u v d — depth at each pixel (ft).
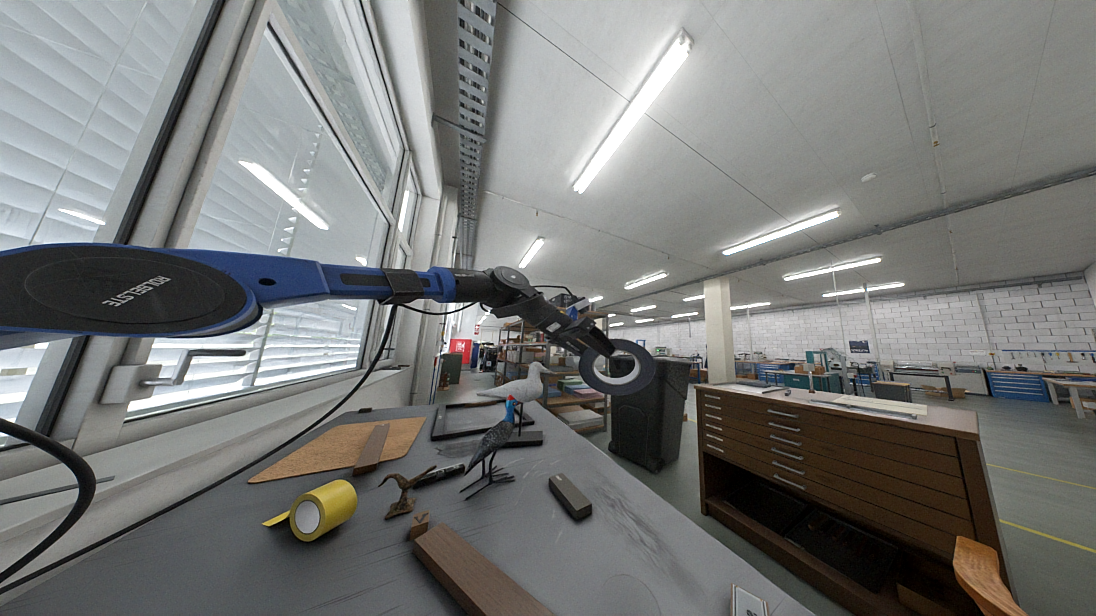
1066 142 6.647
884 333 23.460
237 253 0.454
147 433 1.605
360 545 0.945
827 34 4.532
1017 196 8.893
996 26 4.365
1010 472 5.859
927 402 14.728
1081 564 3.255
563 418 7.989
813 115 6.073
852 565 2.846
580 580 0.825
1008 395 16.910
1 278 0.284
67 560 0.456
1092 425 10.368
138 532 0.982
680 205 9.956
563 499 1.232
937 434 2.201
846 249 13.694
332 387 3.429
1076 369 15.972
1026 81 5.215
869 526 3.455
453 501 1.227
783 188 8.778
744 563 0.908
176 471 1.310
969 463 2.037
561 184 8.862
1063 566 3.216
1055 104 5.669
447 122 6.092
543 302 1.057
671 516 1.156
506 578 0.782
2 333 0.306
